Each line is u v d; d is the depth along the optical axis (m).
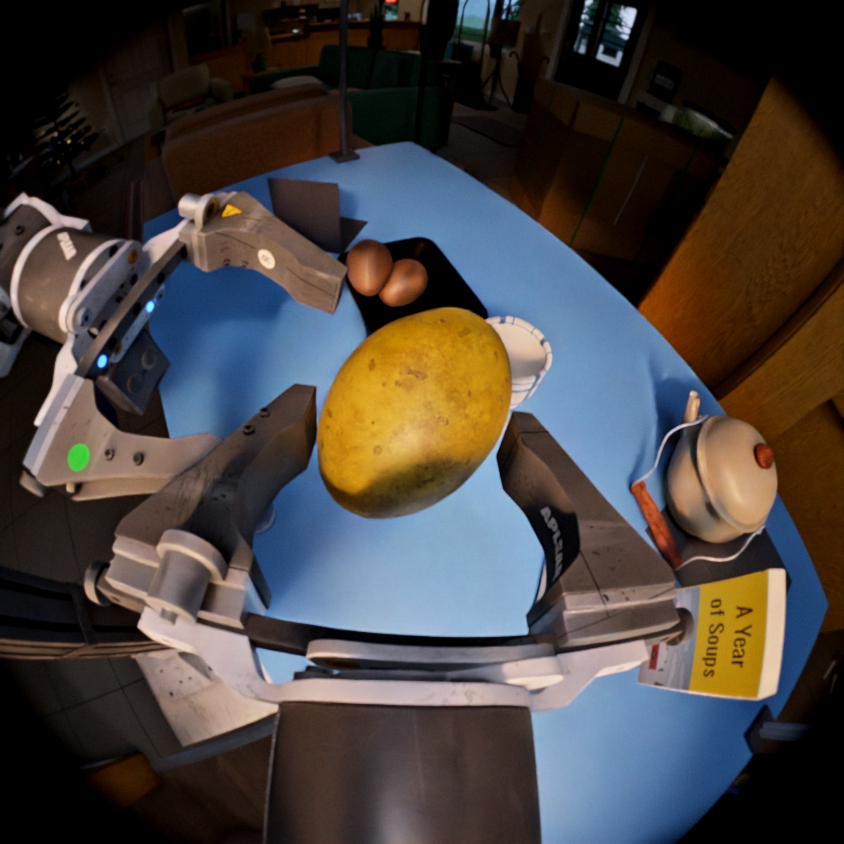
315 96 0.802
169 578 0.058
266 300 0.478
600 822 0.192
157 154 1.390
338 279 0.151
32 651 0.126
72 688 0.593
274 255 0.154
